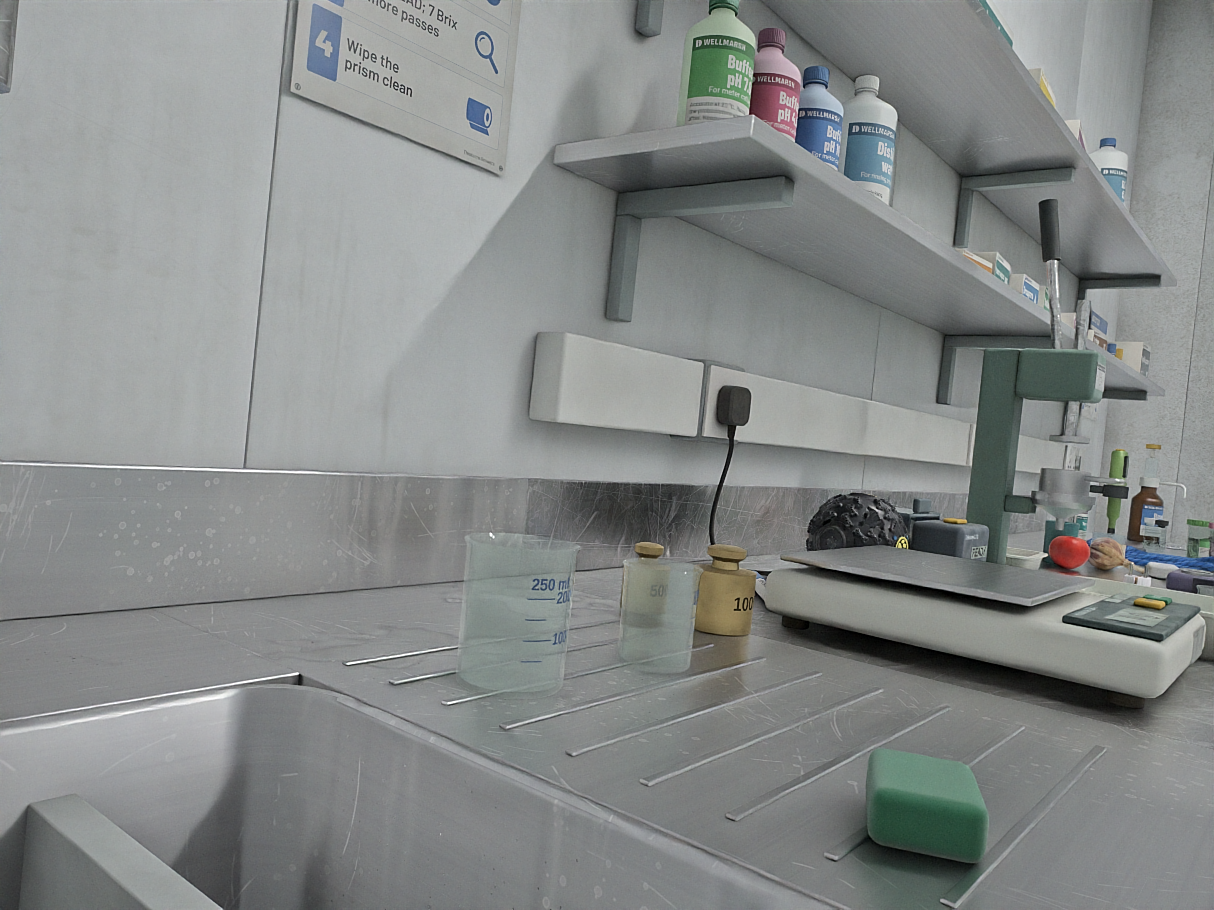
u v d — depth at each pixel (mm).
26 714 420
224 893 488
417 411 830
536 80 909
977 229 1971
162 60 630
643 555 811
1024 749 522
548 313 953
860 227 1060
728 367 1142
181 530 654
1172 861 386
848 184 942
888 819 363
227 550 683
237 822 490
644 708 526
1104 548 1610
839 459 1535
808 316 1403
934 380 1850
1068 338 1742
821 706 568
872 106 1162
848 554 859
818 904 317
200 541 666
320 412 752
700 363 1101
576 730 476
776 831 376
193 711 467
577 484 989
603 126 994
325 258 743
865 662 702
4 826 404
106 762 435
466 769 422
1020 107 1472
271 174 703
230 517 682
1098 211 1996
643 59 1037
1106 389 2630
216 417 683
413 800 443
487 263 880
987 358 1309
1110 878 363
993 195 1957
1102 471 3201
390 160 783
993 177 1816
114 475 615
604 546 1035
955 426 1836
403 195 797
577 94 957
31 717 416
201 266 664
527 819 397
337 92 733
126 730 441
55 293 592
